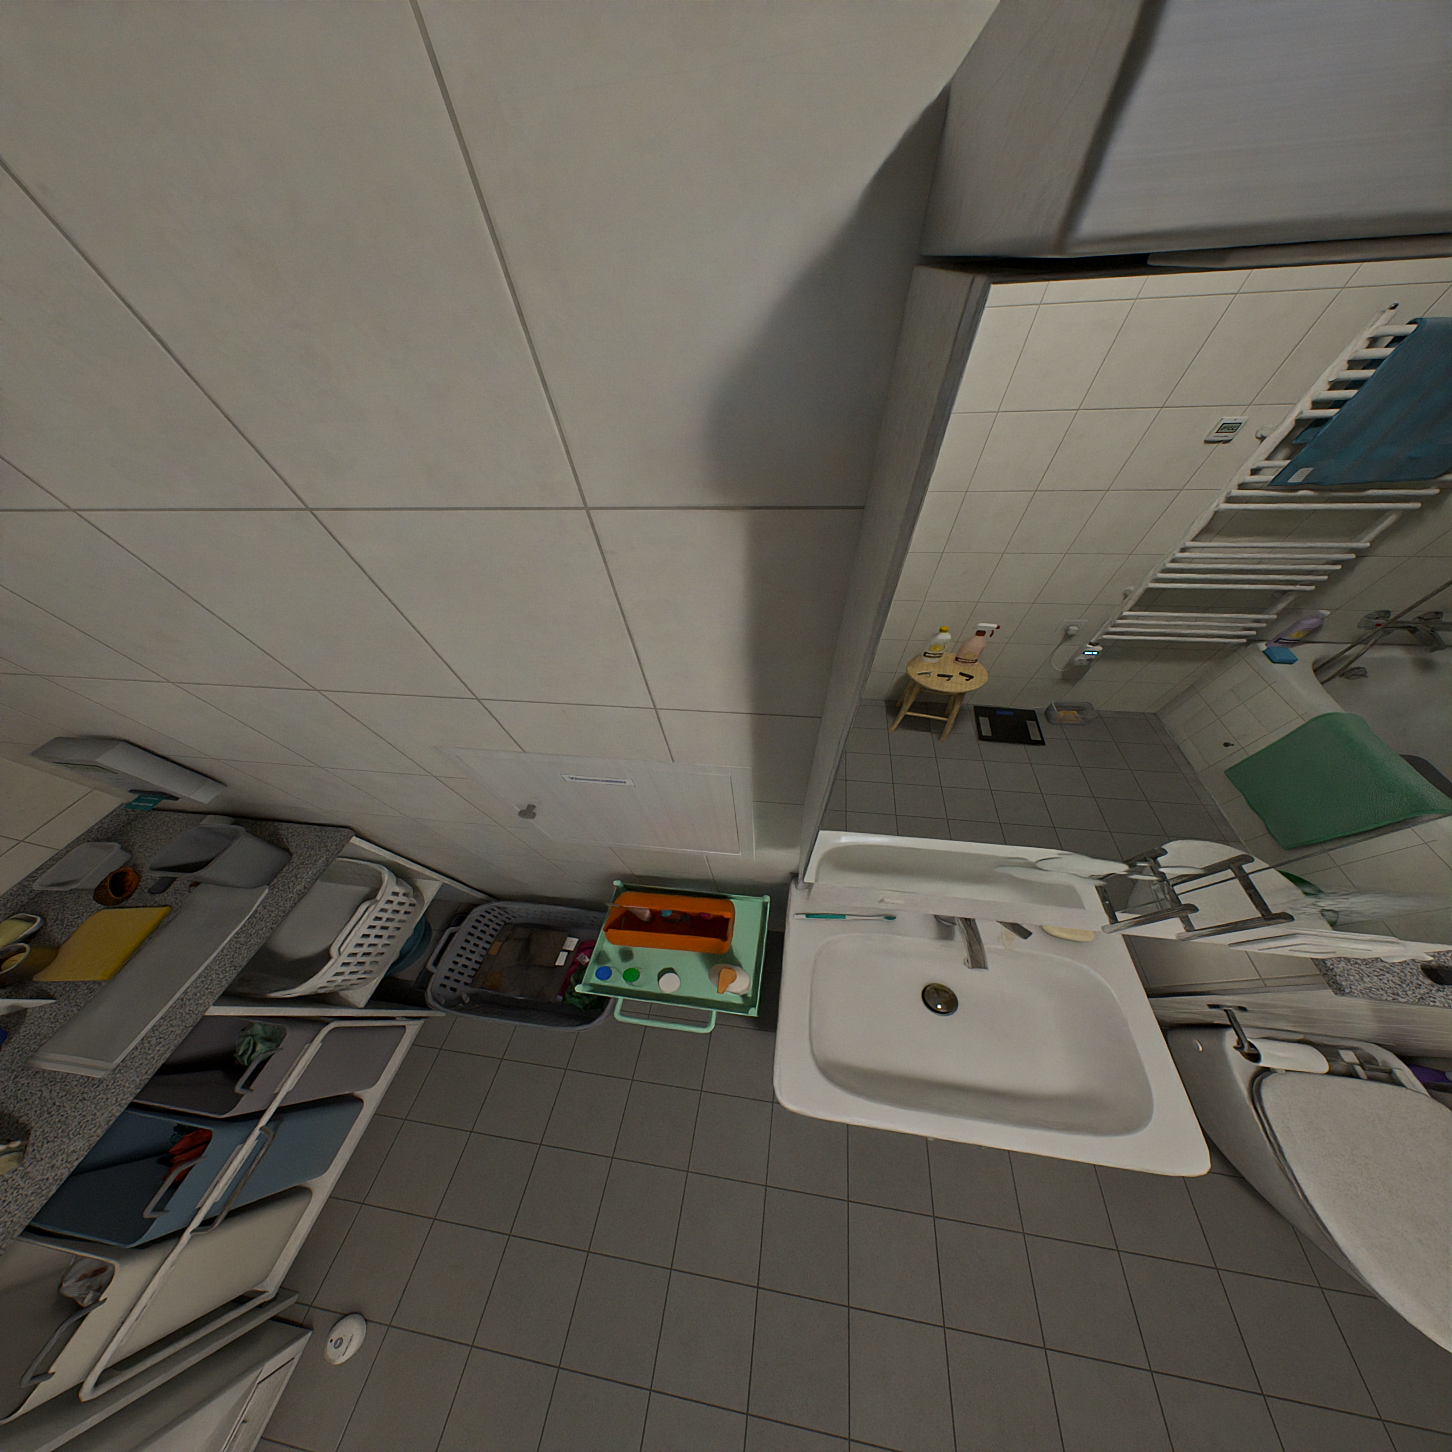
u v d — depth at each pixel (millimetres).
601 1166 1254
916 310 173
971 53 128
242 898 950
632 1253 1140
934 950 936
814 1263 1114
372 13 156
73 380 273
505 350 235
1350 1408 942
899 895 510
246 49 165
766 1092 1347
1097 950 857
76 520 368
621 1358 1031
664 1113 1325
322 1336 1074
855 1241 1135
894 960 958
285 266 216
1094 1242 1115
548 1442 961
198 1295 942
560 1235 1167
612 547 330
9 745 878
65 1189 985
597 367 236
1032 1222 1143
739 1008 924
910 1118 704
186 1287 920
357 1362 1045
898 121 162
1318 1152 915
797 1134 1279
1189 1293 1054
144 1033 797
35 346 259
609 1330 1059
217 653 512
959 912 544
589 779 686
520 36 156
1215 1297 1049
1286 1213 947
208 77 172
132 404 281
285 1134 1084
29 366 269
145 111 180
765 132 167
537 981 1497
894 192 176
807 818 543
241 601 430
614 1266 1127
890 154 168
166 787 824
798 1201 1188
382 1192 1239
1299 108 54
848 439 251
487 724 580
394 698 551
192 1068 1247
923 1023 885
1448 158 56
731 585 346
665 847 938
